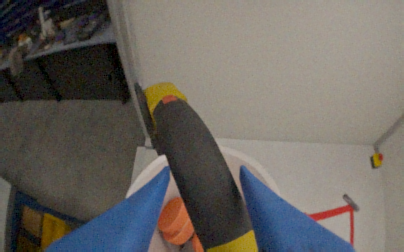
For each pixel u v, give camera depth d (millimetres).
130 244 58
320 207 526
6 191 466
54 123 1753
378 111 433
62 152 1577
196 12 298
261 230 71
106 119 1772
